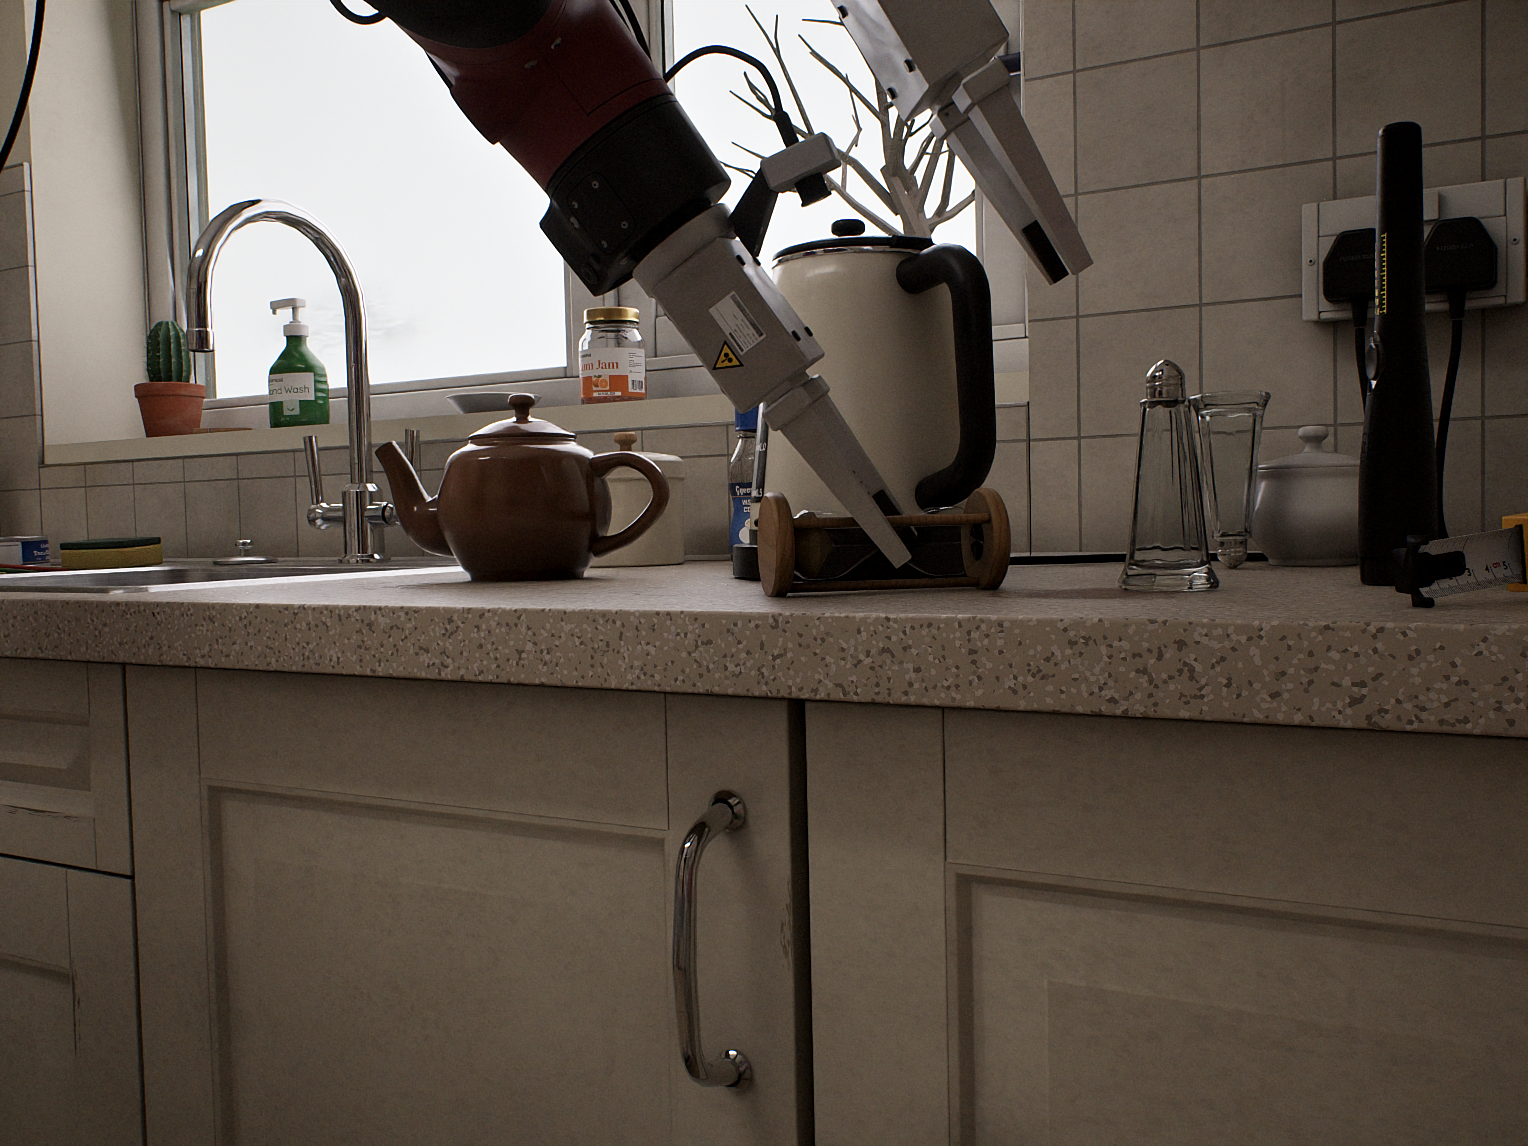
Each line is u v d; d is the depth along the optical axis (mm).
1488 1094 518
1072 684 547
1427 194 986
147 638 834
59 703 949
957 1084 627
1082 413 1164
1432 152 1022
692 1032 646
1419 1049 529
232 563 1518
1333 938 549
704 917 690
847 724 644
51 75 1910
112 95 1989
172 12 1996
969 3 642
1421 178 689
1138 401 1140
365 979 815
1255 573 855
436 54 623
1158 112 1120
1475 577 564
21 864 982
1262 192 1083
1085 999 594
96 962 943
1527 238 994
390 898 801
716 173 703
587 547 998
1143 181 1128
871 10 656
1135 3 1124
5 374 1926
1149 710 533
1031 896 611
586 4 664
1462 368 1019
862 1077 650
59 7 1920
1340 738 536
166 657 826
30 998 993
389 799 796
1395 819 528
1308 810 544
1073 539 1174
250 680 850
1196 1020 571
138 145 2024
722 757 680
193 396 1871
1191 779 566
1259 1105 560
